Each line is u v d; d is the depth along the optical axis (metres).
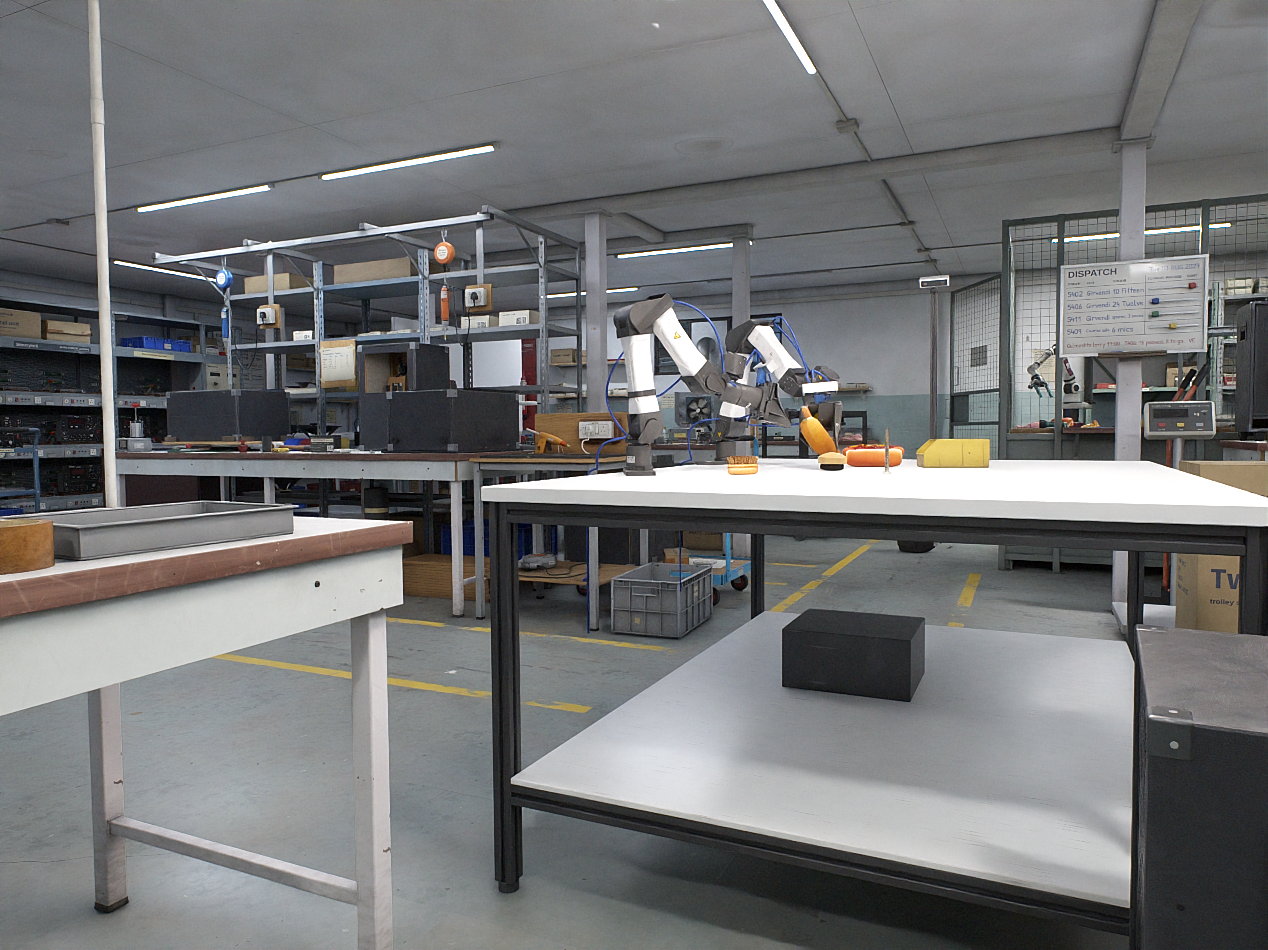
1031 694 2.160
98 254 1.665
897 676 2.114
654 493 1.494
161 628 0.984
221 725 2.670
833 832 1.428
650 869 1.770
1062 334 4.153
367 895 1.346
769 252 6.829
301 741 2.525
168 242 6.299
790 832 1.430
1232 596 2.858
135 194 5.039
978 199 5.303
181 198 5.113
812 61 3.269
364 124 3.930
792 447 7.901
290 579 1.155
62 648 0.884
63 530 0.973
